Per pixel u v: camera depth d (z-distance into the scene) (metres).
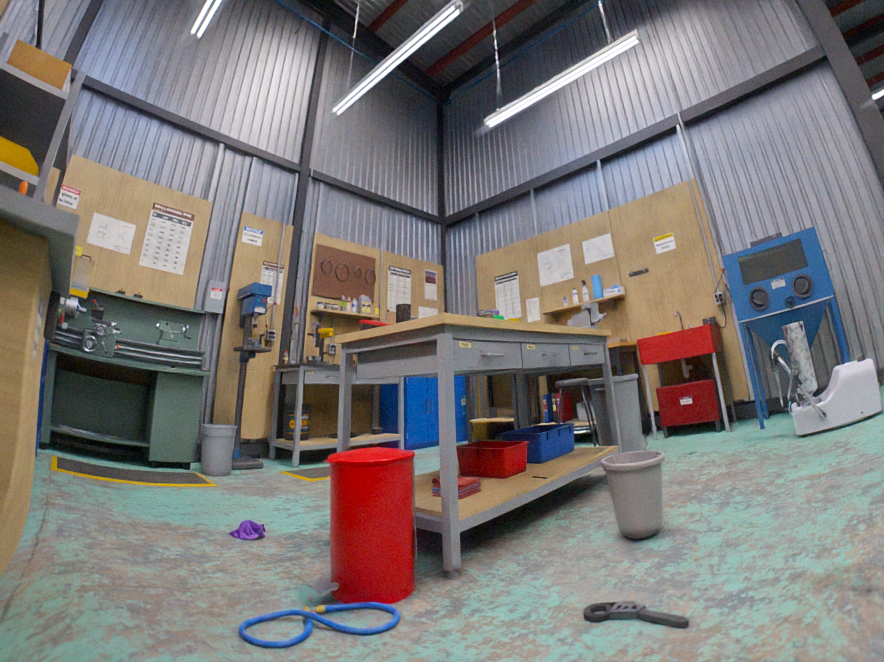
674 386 3.783
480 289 6.461
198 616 0.805
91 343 2.665
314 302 5.022
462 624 0.971
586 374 4.901
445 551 1.349
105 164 3.665
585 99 6.397
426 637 0.901
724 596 0.847
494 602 1.098
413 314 6.220
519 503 1.686
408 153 7.481
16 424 0.505
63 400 2.540
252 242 4.643
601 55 4.907
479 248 6.783
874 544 0.712
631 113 5.769
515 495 1.685
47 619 0.625
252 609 0.946
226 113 4.957
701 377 4.030
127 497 1.767
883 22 7.504
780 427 2.874
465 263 7.068
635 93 5.813
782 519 1.219
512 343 2.043
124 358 2.934
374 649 0.826
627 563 1.250
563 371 4.477
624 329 4.767
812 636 0.518
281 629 0.863
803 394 2.375
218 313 4.097
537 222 6.317
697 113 4.963
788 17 4.603
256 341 3.854
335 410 4.734
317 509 2.204
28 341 0.590
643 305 4.705
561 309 5.241
